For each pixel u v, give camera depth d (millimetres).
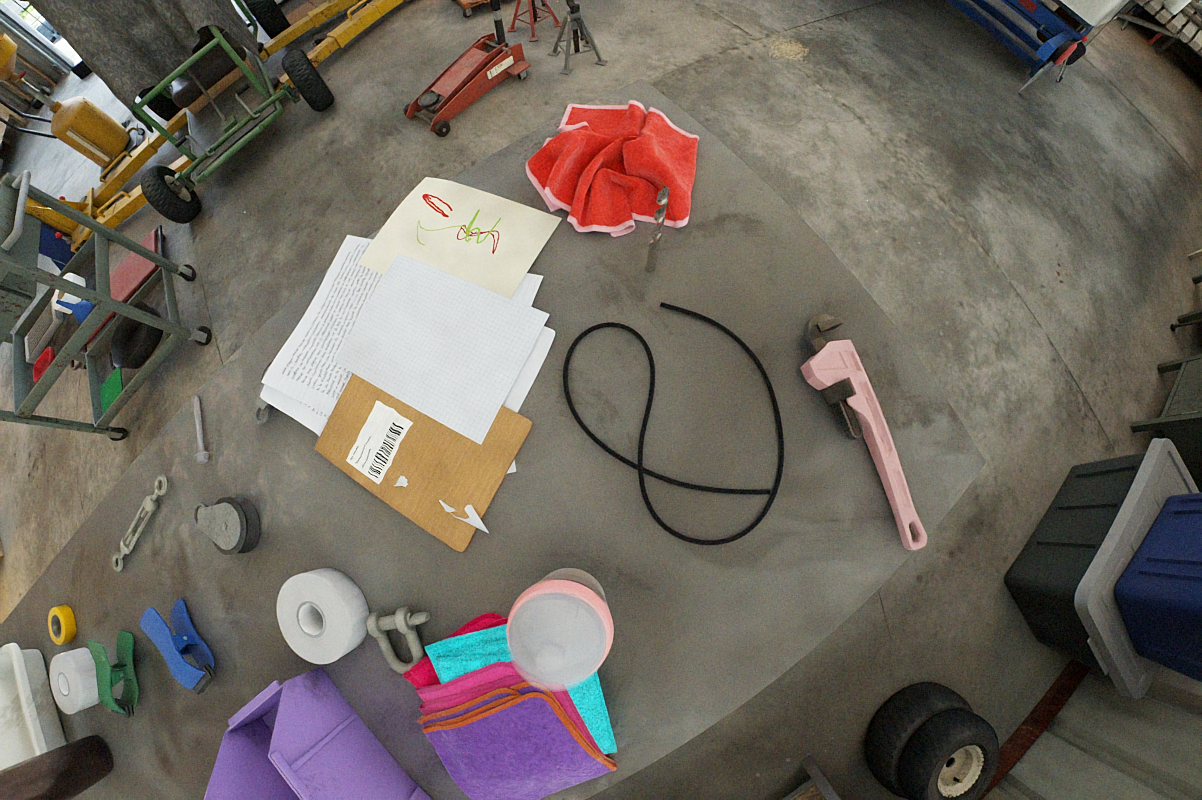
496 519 380
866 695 1017
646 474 382
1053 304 1239
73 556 388
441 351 411
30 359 892
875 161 1399
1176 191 1347
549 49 1598
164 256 1517
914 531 347
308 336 421
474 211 447
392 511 385
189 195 1479
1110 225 1309
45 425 946
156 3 893
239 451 406
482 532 378
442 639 358
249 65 1499
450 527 376
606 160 427
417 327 419
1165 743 538
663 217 327
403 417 398
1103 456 1095
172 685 347
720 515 371
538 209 444
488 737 304
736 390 393
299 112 1636
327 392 410
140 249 1140
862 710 1006
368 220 1439
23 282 670
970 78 1523
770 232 426
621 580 363
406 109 1482
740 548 363
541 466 388
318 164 1533
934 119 1452
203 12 975
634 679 343
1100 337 1195
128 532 380
